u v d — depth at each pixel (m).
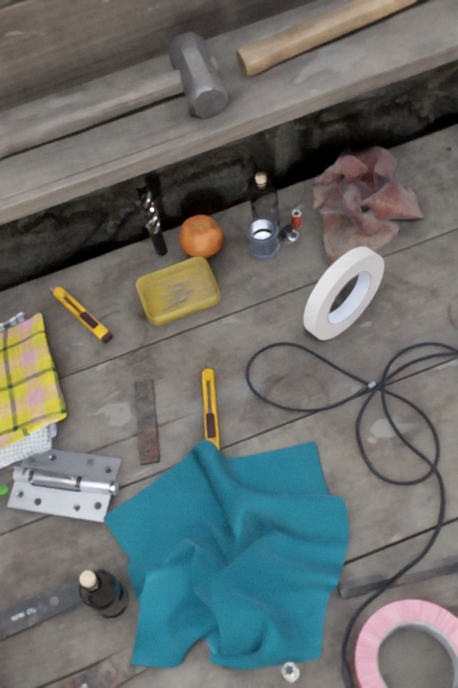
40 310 1.069
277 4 0.857
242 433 0.922
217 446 0.906
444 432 0.885
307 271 1.038
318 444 0.900
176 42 0.801
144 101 0.789
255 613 0.765
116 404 0.969
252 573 0.798
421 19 0.824
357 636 0.780
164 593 0.818
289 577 0.800
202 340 1.002
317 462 0.886
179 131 0.785
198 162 1.072
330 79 0.794
